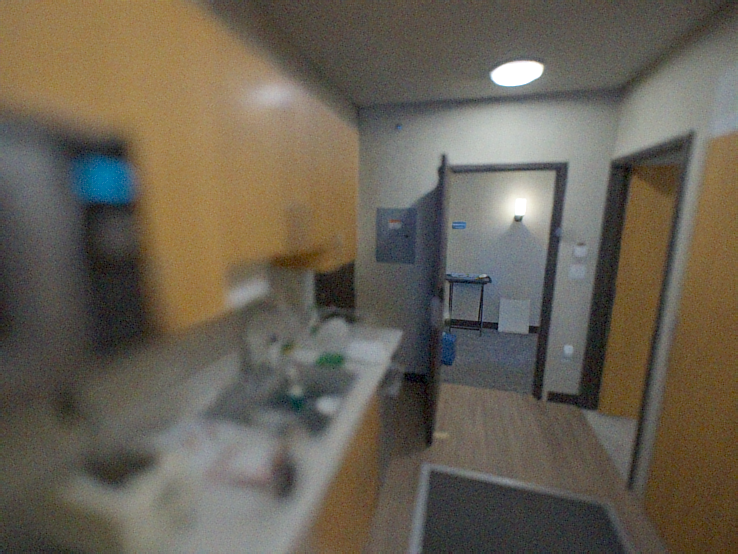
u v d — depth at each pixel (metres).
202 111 0.837
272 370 1.613
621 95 2.533
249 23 1.515
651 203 2.523
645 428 1.962
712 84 1.587
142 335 0.636
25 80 0.501
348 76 2.384
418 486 2.100
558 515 1.899
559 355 2.981
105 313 0.567
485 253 4.850
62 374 0.510
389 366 1.895
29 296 0.465
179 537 0.787
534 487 2.094
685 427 1.640
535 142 2.751
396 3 1.552
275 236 1.200
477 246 4.864
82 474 0.752
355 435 1.361
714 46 1.589
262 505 0.875
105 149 0.557
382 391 1.787
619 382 2.793
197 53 0.811
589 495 2.043
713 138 1.570
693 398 1.598
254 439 1.129
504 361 3.900
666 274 1.831
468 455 2.374
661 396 1.838
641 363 2.721
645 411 1.965
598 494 2.051
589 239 2.765
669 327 1.797
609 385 2.820
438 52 2.019
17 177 0.445
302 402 1.611
